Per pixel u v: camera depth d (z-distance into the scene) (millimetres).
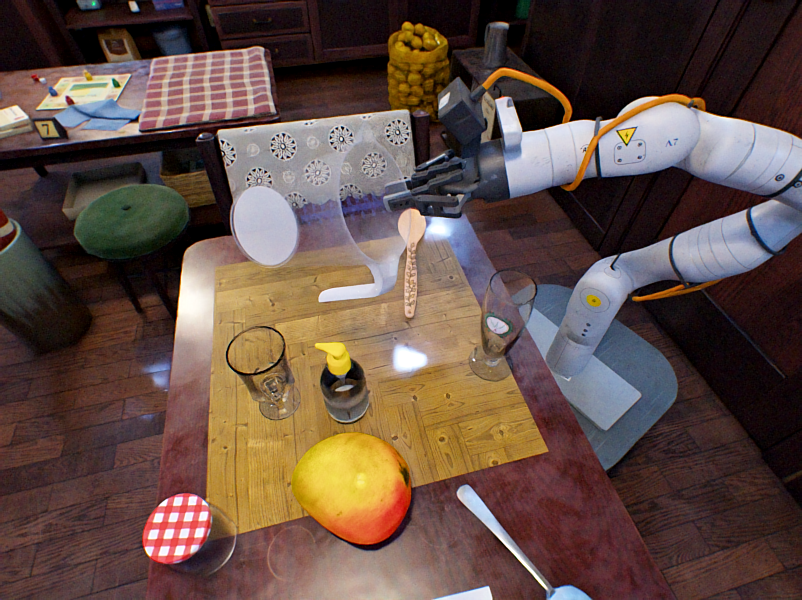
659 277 803
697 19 1184
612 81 1534
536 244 1830
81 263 1754
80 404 1354
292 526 552
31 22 2252
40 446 1268
